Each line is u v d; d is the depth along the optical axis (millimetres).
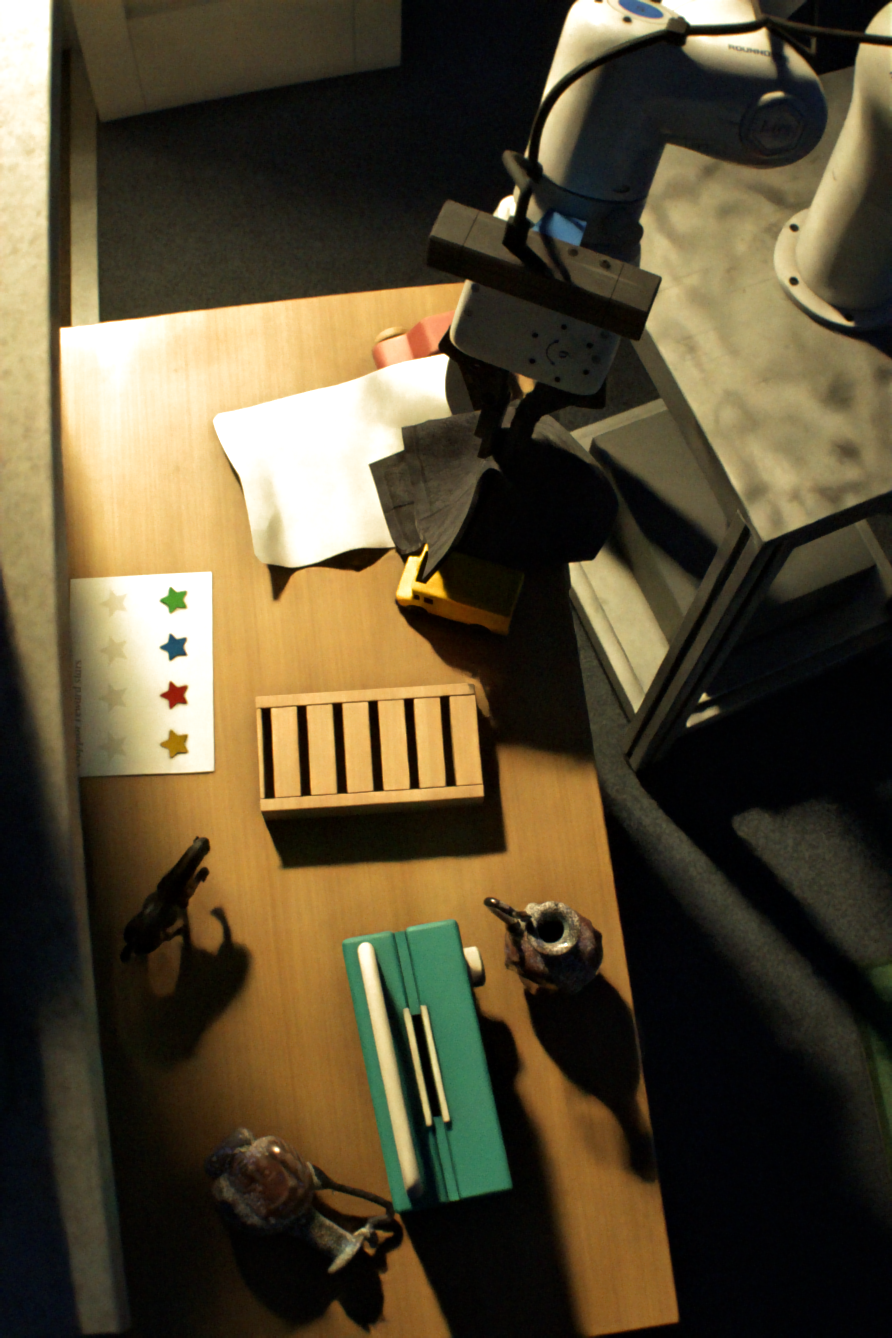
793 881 1843
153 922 961
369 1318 946
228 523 1112
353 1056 1000
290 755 1030
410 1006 910
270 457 1128
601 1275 962
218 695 1072
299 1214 926
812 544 1707
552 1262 963
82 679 1069
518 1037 1009
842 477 1196
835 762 1892
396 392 1113
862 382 1224
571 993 981
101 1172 462
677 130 808
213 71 2092
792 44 821
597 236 852
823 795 1878
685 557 1694
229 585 1098
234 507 1116
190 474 1123
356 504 1108
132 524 1109
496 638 1094
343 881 1036
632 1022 1015
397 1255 960
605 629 1783
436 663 1087
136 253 2073
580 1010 1016
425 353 1116
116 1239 466
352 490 1112
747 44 795
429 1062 923
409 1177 841
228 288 2060
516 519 1082
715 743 1892
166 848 1037
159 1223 958
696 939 1816
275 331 1163
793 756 1892
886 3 2290
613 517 1164
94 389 1142
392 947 920
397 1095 855
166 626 1084
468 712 1045
